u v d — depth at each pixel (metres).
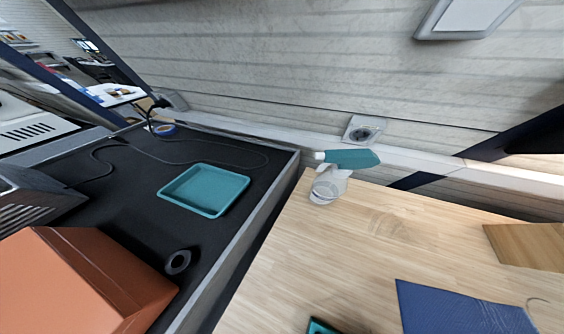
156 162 0.380
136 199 0.297
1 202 0.204
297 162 0.430
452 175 0.326
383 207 0.369
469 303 0.239
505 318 0.226
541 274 0.266
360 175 0.530
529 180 0.269
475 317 0.227
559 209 0.348
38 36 2.835
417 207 0.368
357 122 0.280
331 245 0.306
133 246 0.232
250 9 0.207
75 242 0.196
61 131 0.958
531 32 0.147
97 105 0.991
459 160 0.303
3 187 0.202
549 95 0.182
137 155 0.402
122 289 0.155
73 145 0.980
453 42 0.170
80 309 0.132
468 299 0.242
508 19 0.145
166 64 0.360
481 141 0.264
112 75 3.111
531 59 0.162
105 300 0.136
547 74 0.168
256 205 0.283
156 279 0.190
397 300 0.244
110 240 0.233
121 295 0.148
